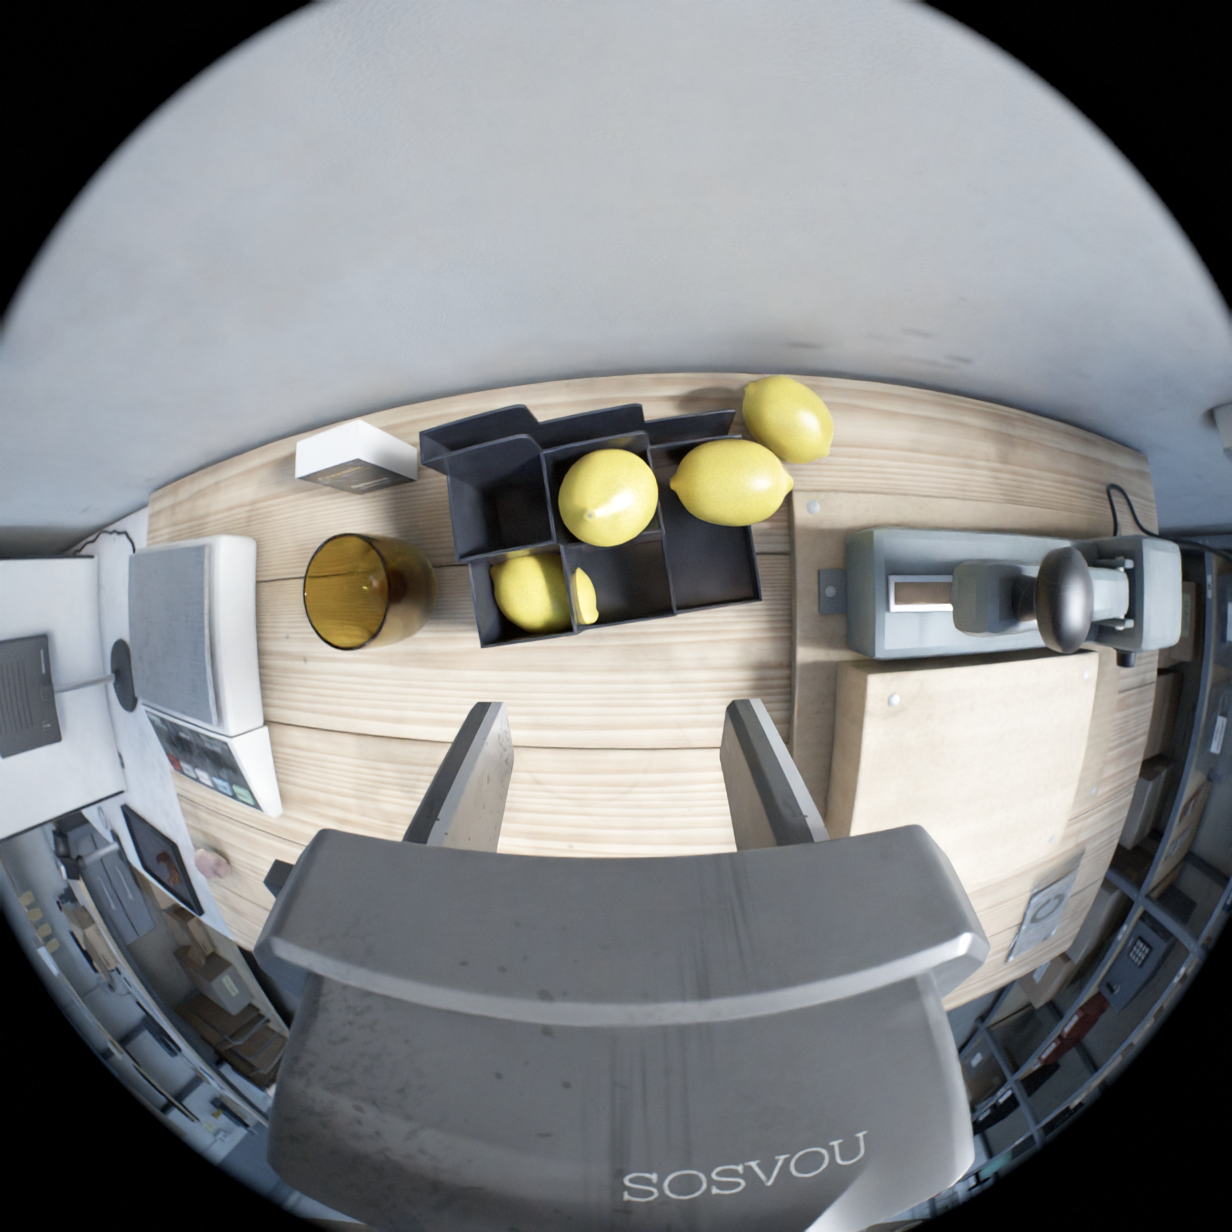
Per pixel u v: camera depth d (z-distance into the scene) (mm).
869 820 263
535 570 293
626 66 70
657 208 155
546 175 130
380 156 97
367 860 54
